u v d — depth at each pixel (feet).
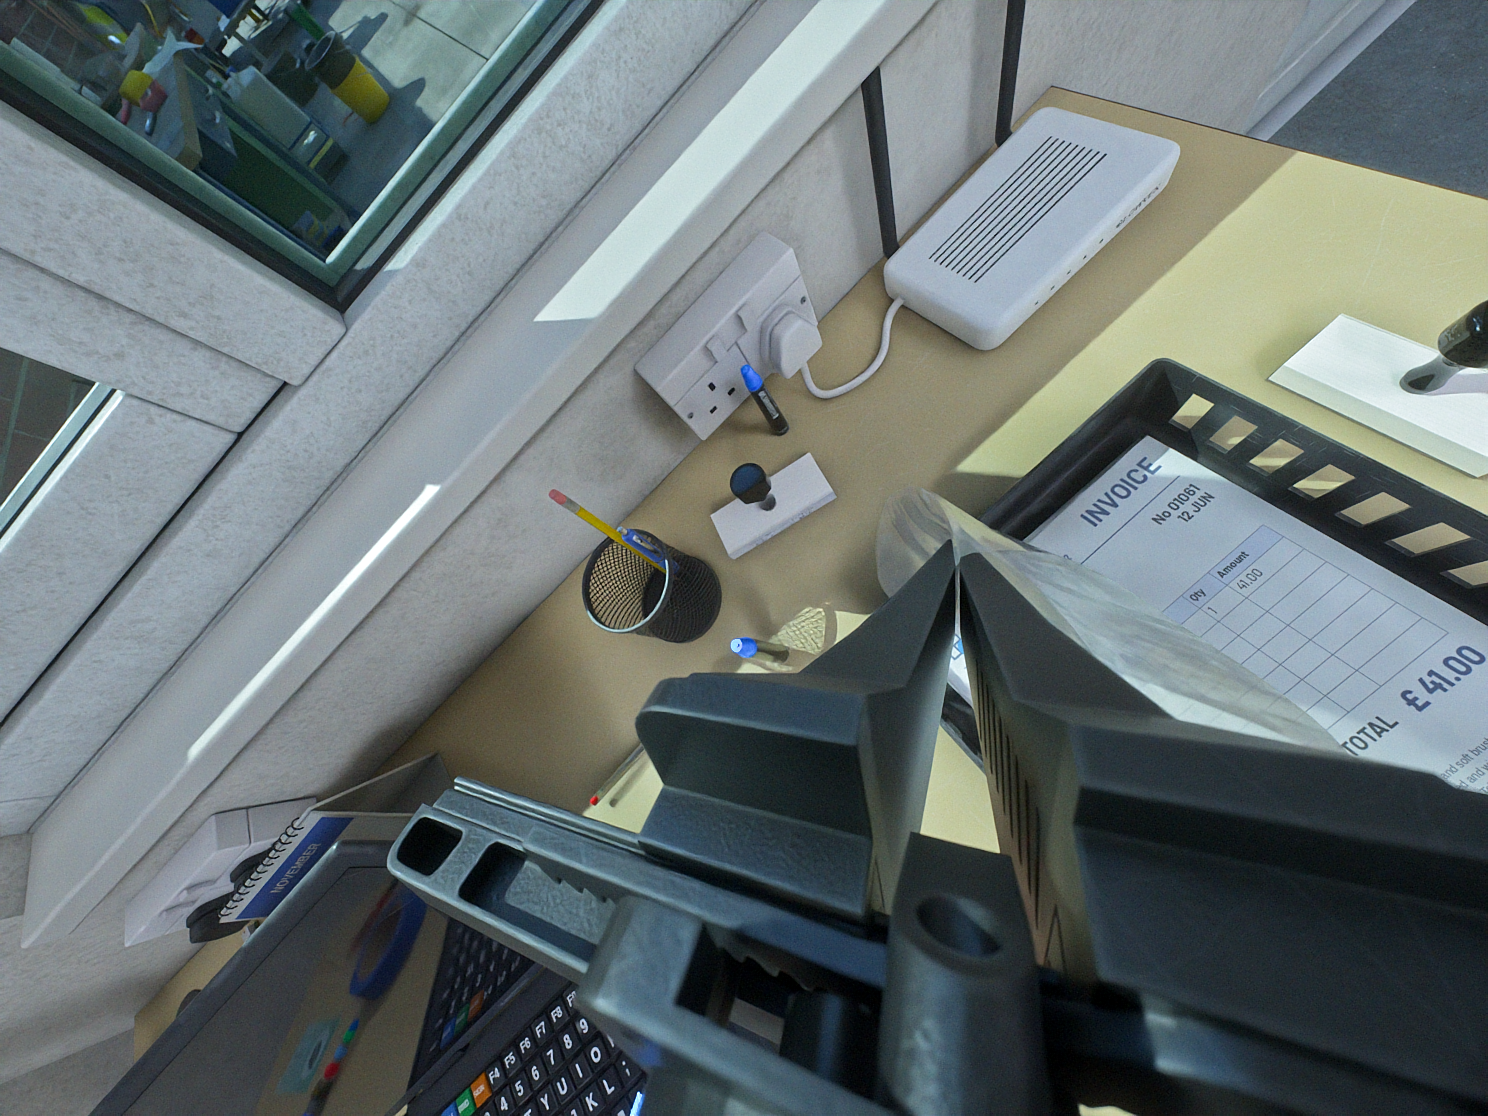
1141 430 1.107
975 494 1.227
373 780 1.469
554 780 1.498
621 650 1.528
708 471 1.579
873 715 0.177
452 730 1.723
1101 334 1.209
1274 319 1.073
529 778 1.537
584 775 1.460
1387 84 3.146
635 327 1.191
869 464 1.363
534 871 0.242
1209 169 1.212
